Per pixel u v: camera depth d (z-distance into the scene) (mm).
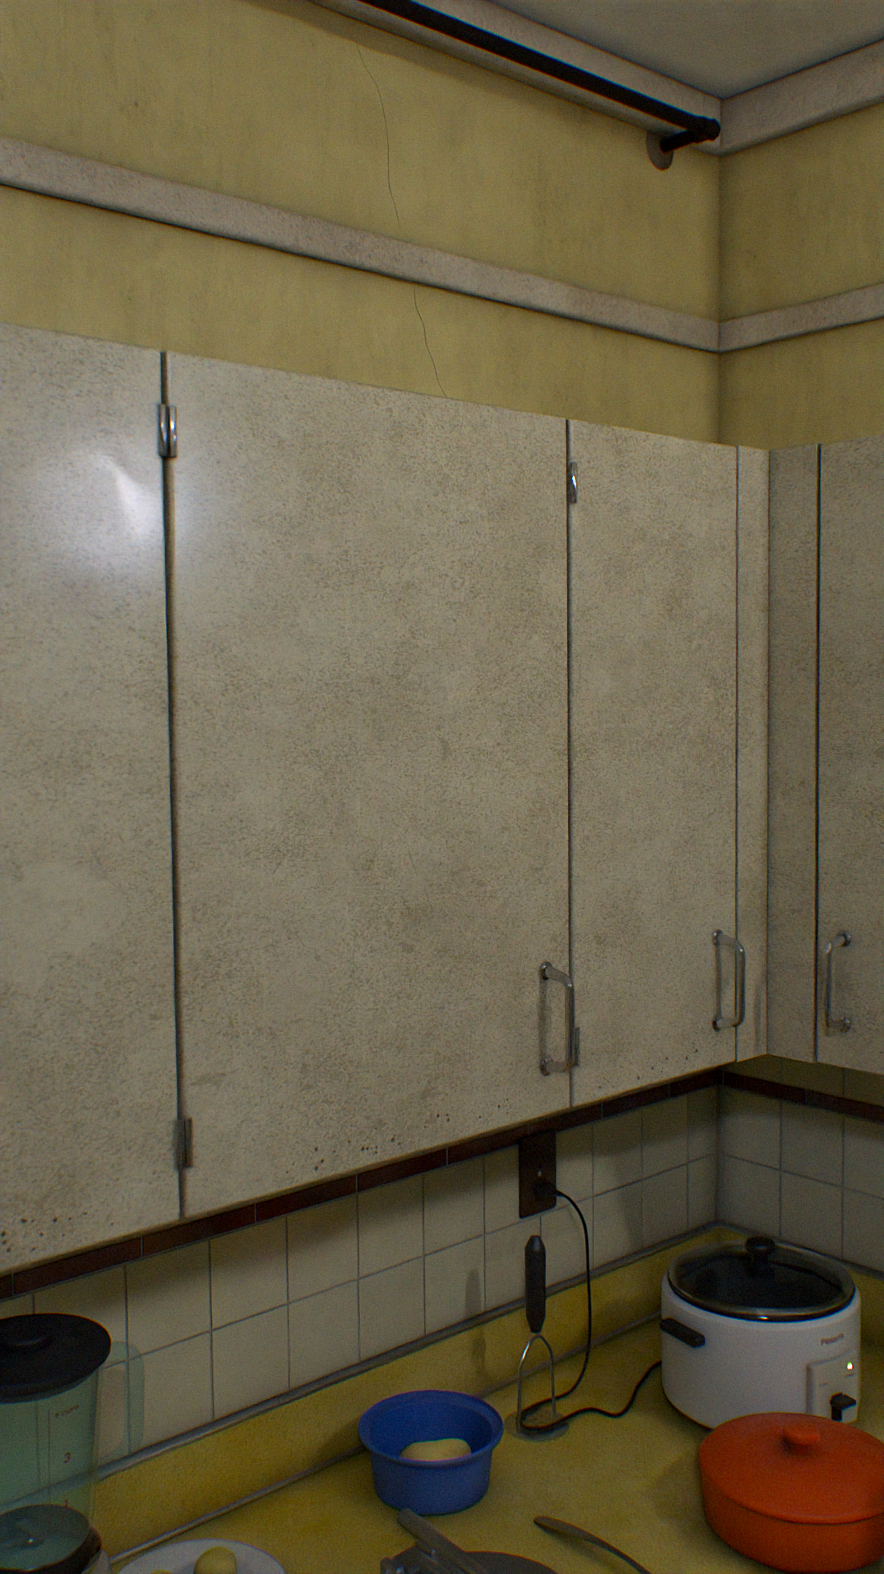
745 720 1807
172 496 1253
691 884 1748
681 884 1735
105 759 1220
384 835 1425
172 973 1272
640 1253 2205
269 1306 1755
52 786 1189
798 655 1798
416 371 1859
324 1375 1817
